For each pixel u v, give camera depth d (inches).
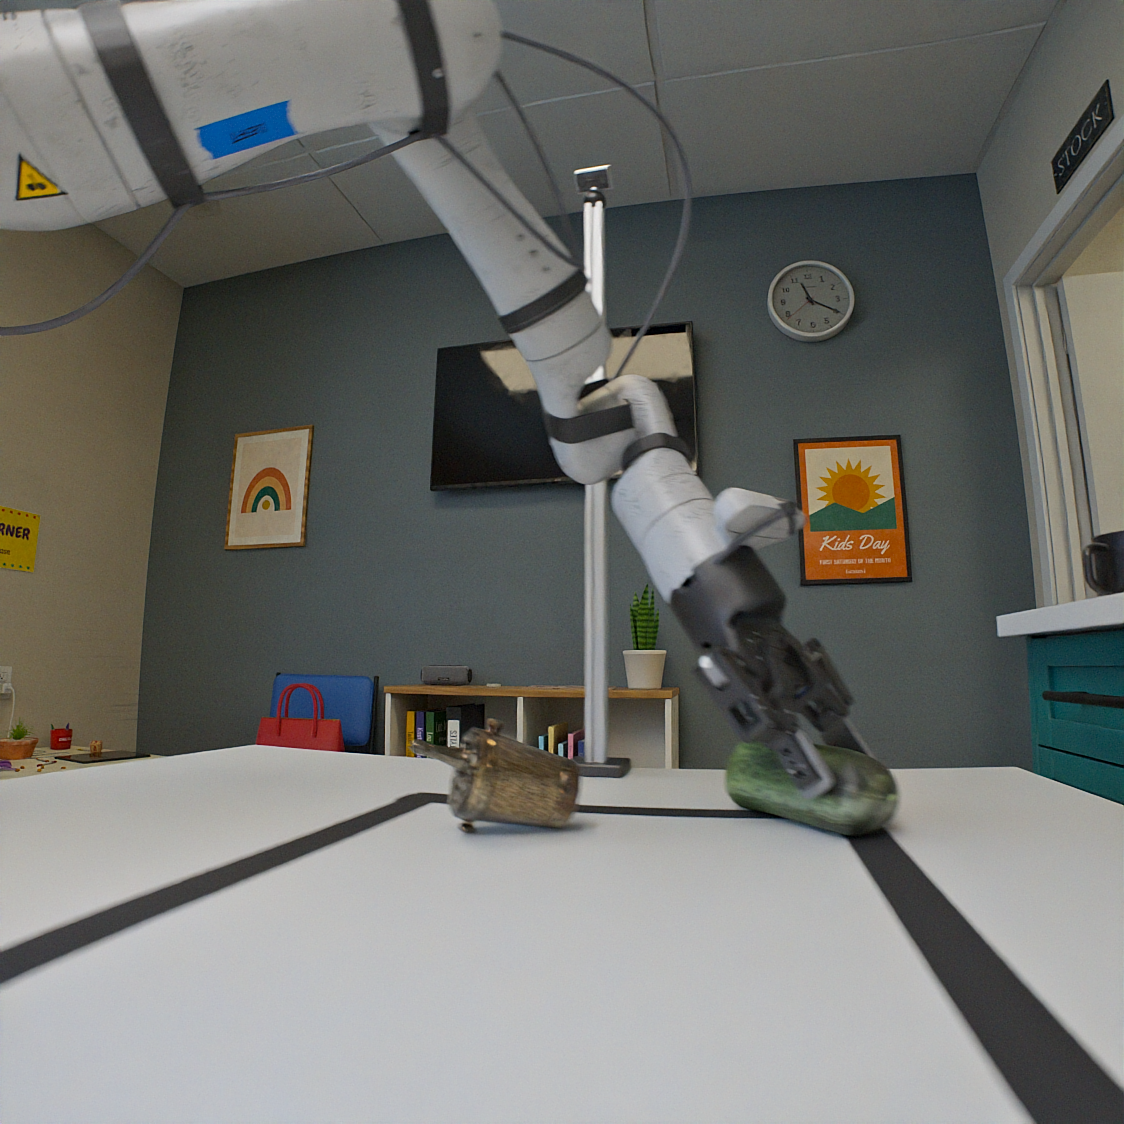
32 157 11.67
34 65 11.23
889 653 80.63
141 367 107.50
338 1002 7.49
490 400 94.94
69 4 63.25
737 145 84.28
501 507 95.16
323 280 108.94
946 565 80.51
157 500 110.38
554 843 15.44
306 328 108.14
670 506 19.23
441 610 94.93
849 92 74.38
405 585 96.78
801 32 66.78
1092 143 59.20
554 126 81.66
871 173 88.03
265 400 107.83
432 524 97.21
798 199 91.99
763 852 14.35
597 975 8.46
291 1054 6.34
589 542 27.26
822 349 88.09
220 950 8.69
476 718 85.83
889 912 10.31
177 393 112.98
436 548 96.51
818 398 87.28
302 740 81.85
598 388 23.54
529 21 66.25
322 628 98.92
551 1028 7.08
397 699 83.32
